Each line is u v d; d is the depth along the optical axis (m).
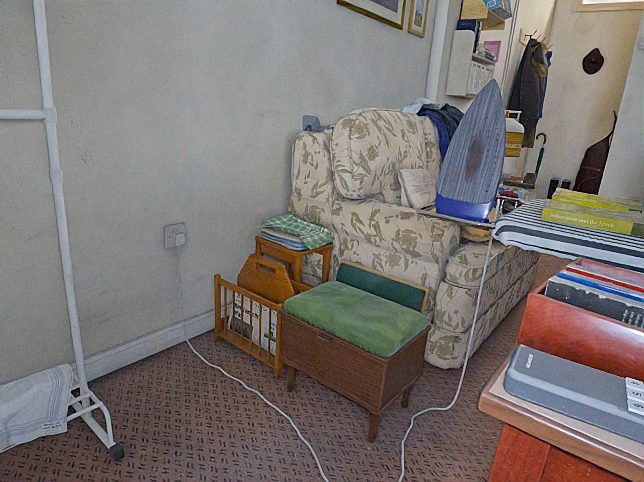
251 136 1.746
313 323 1.281
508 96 4.005
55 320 1.302
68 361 1.366
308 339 1.315
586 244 0.693
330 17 1.936
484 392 0.377
